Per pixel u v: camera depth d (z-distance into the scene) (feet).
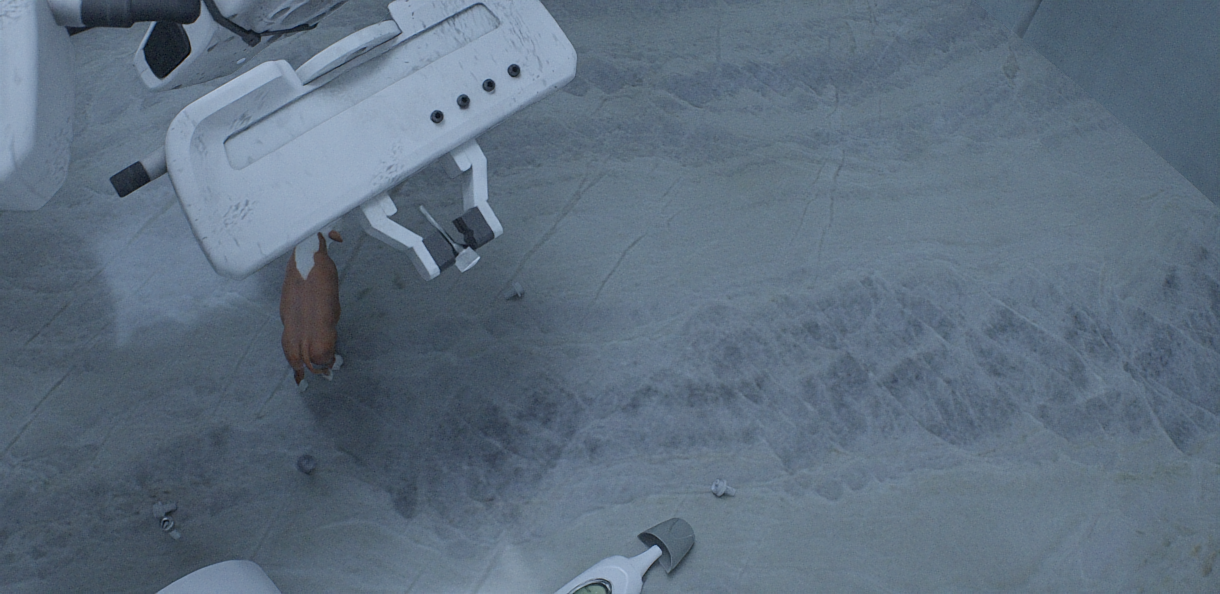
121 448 1.981
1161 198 2.886
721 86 2.942
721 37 3.098
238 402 2.091
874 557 2.032
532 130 2.728
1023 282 2.583
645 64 2.966
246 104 1.220
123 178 1.197
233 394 2.101
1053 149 2.960
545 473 2.077
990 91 3.104
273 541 1.903
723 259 2.509
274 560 1.878
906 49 3.187
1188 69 5.620
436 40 1.371
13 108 0.751
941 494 2.145
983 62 3.203
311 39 2.881
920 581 2.006
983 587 2.009
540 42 1.434
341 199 1.288
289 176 1.259
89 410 2.026
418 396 2.158
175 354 2.145
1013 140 2.960
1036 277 2.601
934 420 2.270
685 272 2.468
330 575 1.875
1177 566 2.079
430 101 1.353
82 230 2.333
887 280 2.529
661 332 2.344
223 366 2.142
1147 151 3.027
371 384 2.162
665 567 1.956
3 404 2.002
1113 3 5.898
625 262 2.466
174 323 2.197
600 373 2.252
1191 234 2.800
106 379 2.080
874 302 2.477
